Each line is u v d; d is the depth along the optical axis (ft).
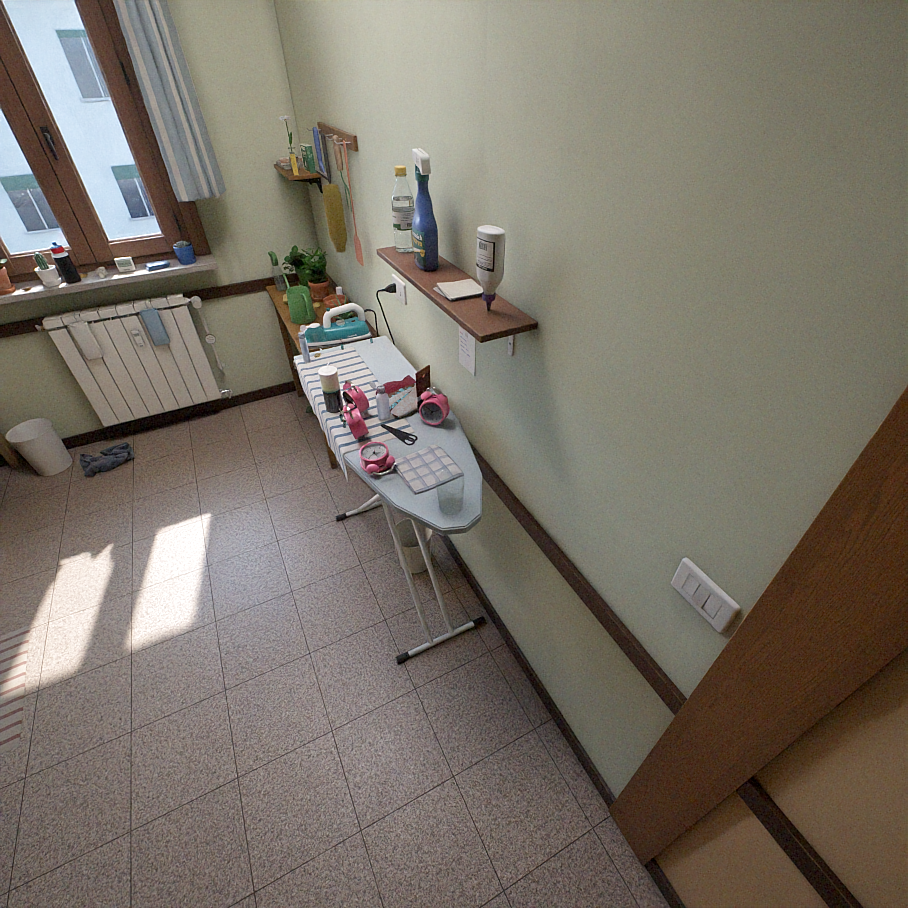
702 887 3.727
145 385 8.859
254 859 4.526
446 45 3.407
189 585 6.870
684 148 2.056
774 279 1.887
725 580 2.585
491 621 6.401
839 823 2.380
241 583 6.890
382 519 7.801
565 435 3.557
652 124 2.156
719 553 2.566
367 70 4.753
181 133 6.628
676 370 2.457
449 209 4.106
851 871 2.399
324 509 7.981
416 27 3.693
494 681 5.795
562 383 3.392
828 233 1.675
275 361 10.173
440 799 4.884
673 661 3.206
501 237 3.149
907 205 1.464
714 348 2.222
